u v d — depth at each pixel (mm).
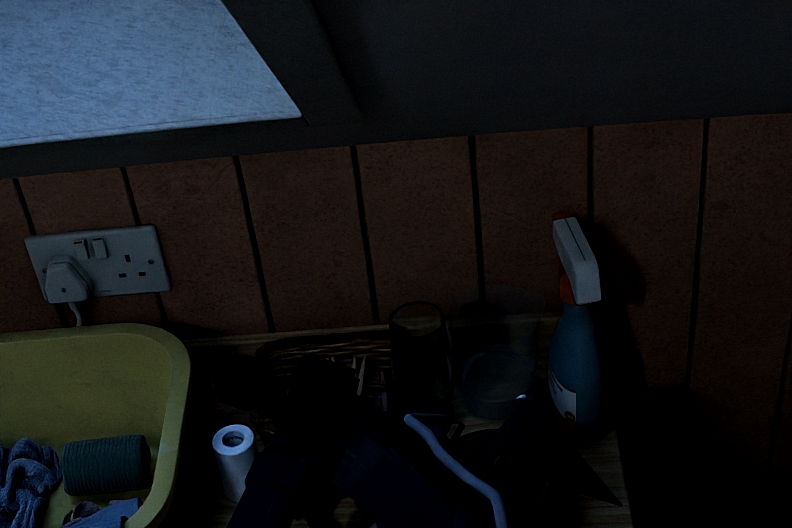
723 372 1406
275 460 946
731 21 811
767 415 1453
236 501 1217
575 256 1117
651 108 1119
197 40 1012
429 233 1278
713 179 1234
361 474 793
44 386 1261
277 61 807
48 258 1285
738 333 1368
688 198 1249
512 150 1213
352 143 1198
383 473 780
